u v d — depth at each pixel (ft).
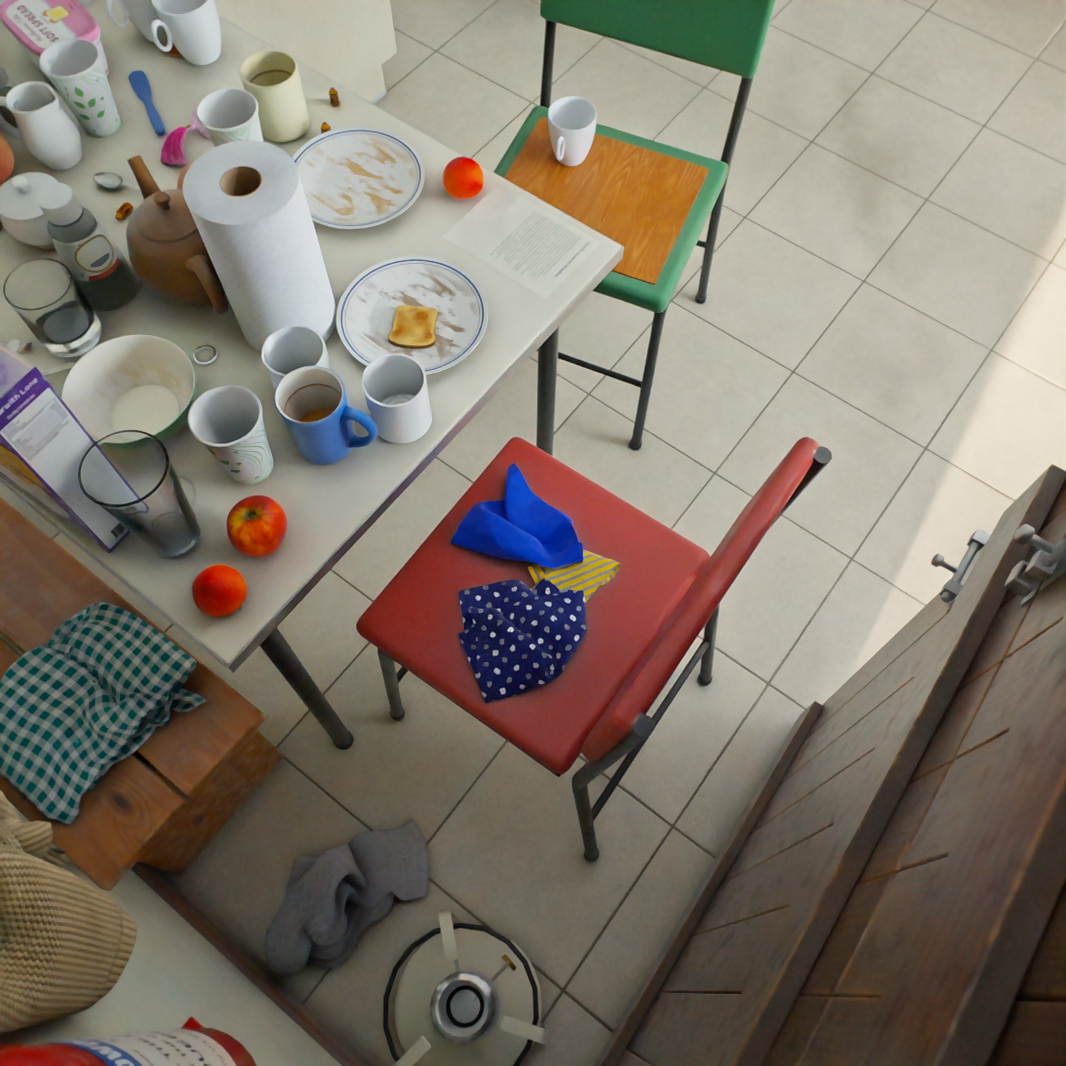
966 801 1.900
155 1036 1.687
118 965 2.627
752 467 6.540
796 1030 2.054
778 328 7.074
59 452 3.003
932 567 6.220
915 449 6.620
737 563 3.178
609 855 5.396
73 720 4.097
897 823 2.293
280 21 6.482
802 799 3.914
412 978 4.928
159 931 4.334
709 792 5.559
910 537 6.315
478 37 8.476
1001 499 6.452
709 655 5.418
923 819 2.129
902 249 7.432
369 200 4.262
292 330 3.653
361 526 3.575
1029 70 8.370
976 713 2.239
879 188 7.718
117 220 4.219
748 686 5.847
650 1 5.098
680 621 3.082
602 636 4.333
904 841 2.144
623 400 6.772
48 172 4.343
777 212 7.589
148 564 3.482
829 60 8.397
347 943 5.094
